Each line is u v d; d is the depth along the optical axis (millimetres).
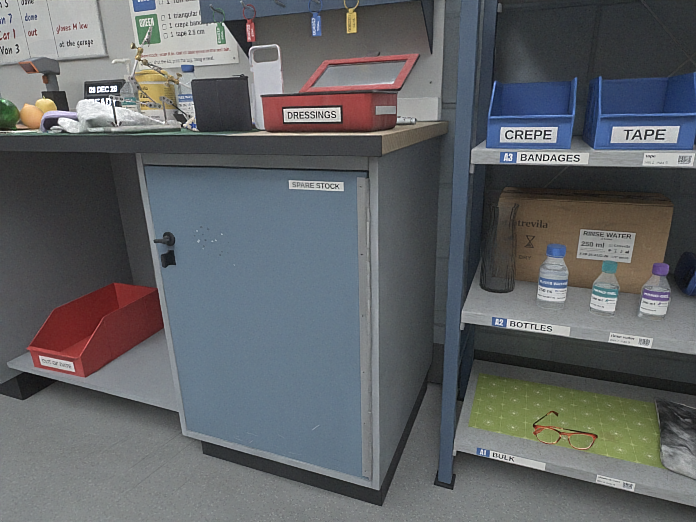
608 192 1115
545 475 1163
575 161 816
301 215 862
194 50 1455
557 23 1120
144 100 1395
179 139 855
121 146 911
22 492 1151
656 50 1066
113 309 1688
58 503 1115
